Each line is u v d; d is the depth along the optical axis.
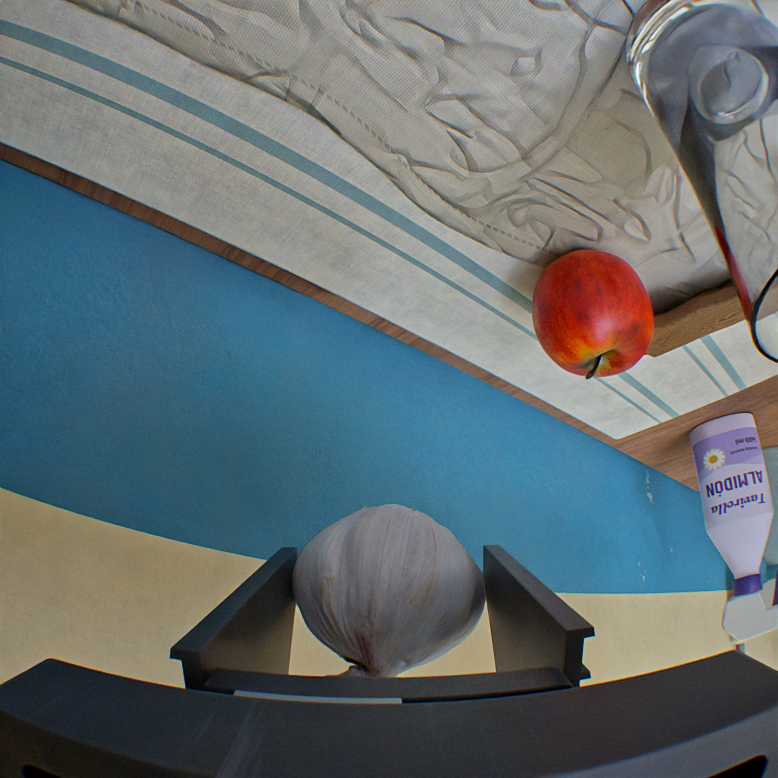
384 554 0.112
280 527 0.263
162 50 0.160
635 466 0.586
